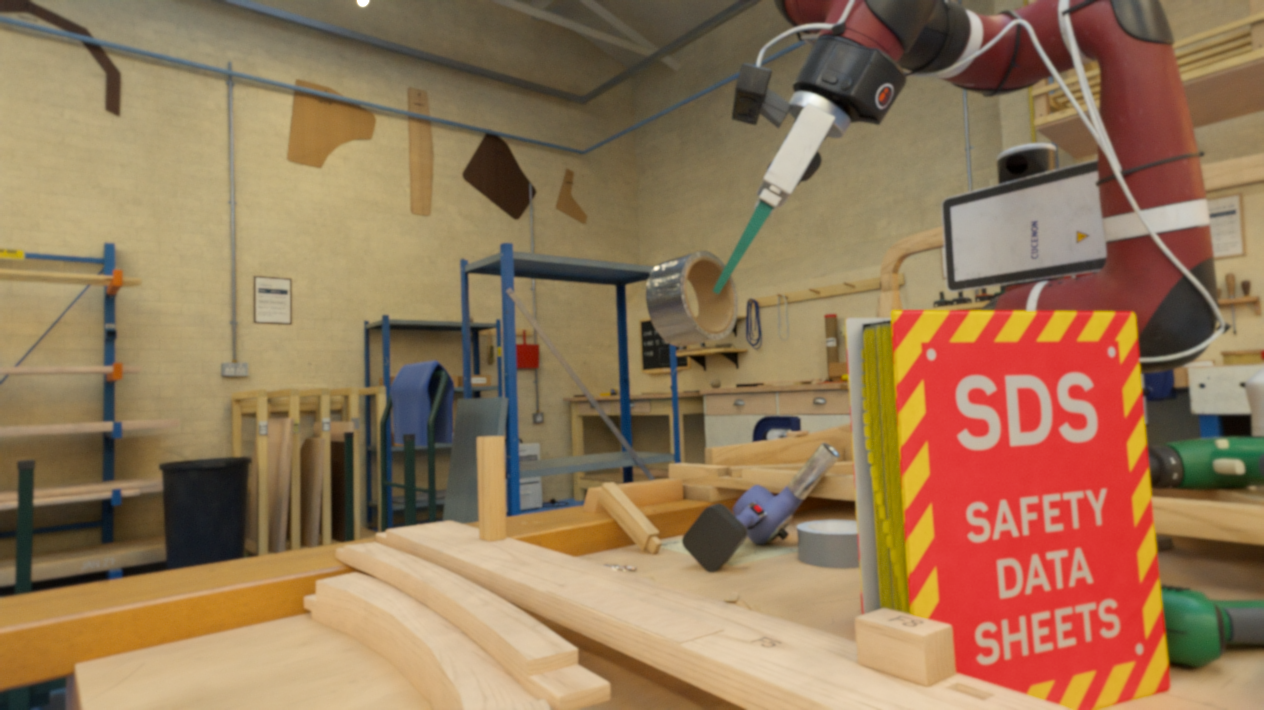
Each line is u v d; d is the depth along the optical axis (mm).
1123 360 617
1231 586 904
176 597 847
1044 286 1046
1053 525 574
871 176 5109
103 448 4311
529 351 6141
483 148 6089
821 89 744
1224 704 584
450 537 997
